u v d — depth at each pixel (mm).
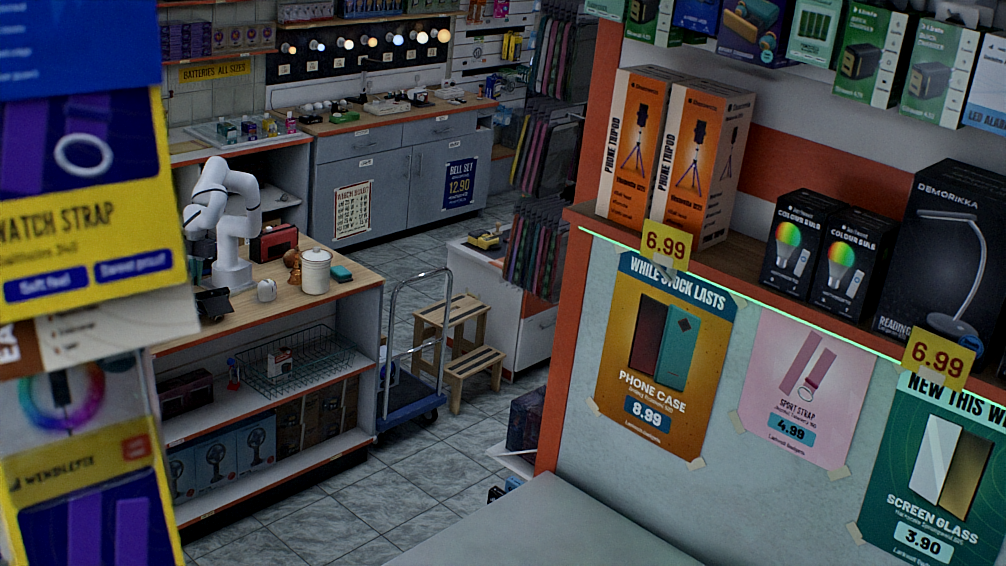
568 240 1789
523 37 7660
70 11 374
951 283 1170
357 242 6365
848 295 1270
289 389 3885
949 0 1216
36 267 381
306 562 3722
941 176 1169
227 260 3701
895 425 1429
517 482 2324
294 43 6076
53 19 370
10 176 371
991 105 1086
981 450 1341
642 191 1473
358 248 6474
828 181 1416
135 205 407
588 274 1779
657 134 1430
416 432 4622
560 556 1706
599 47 1638
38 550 464
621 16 1413
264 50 5740
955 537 1396
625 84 1448
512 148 7829
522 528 1767
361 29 6435
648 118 1434
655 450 1768
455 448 4536
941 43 1109
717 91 1383
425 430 4645
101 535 486
